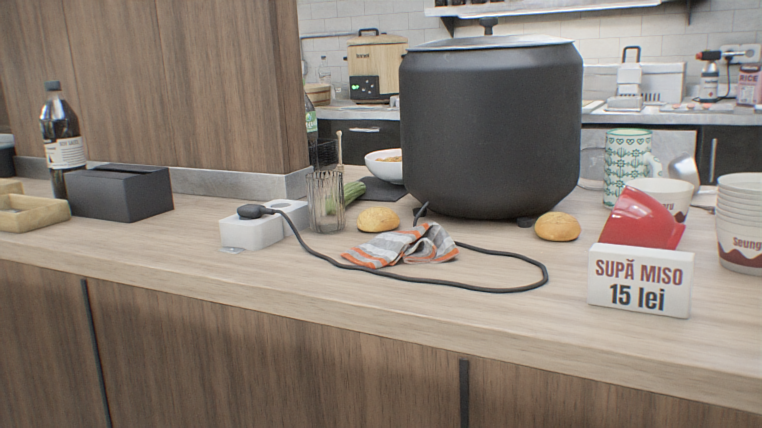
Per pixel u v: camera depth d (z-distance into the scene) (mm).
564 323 717
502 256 944
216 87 1348
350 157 3379
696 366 616
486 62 997
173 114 1430
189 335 976
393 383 805
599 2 3055
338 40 4035
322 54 4119
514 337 704
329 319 830
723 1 2980
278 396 914
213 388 981
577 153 1108
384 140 3251
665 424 646
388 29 3847
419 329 764
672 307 715
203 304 943
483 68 996
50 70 1600
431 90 1045
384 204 1281
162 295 984
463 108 1021
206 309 942
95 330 1095
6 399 1313
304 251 1013
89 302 1080
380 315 787
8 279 1191
